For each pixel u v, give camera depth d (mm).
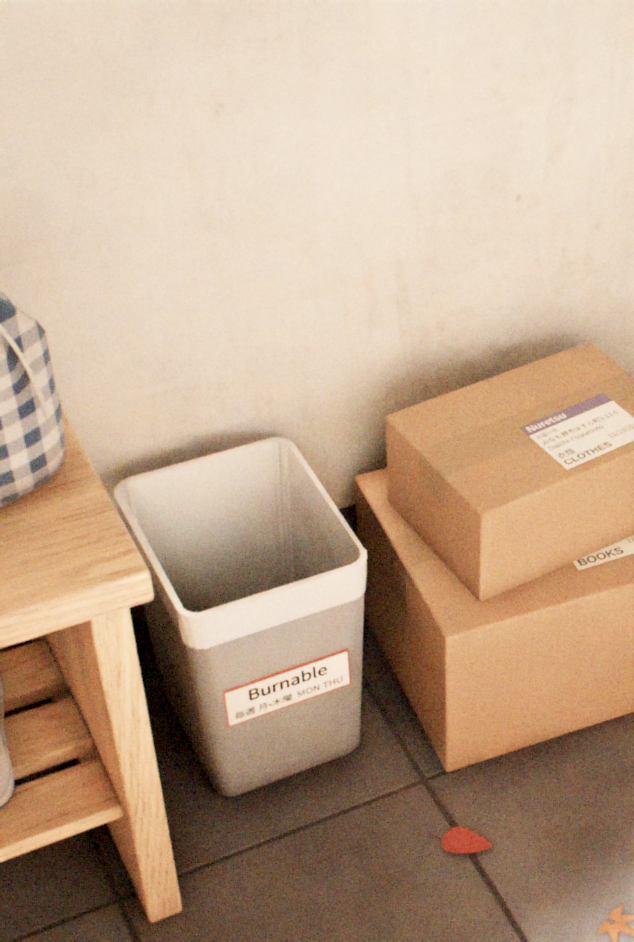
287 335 1594
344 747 1632
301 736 1586
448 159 1565
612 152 1662
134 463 1593
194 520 1598
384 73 1473
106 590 1196
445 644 1519
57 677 1501
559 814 1609
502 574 1542
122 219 1429
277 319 1576
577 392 1620
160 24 1340
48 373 1219
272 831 1570
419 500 1577
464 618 1532
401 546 1598
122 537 1232
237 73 1401
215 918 1494
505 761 1654
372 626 1766
